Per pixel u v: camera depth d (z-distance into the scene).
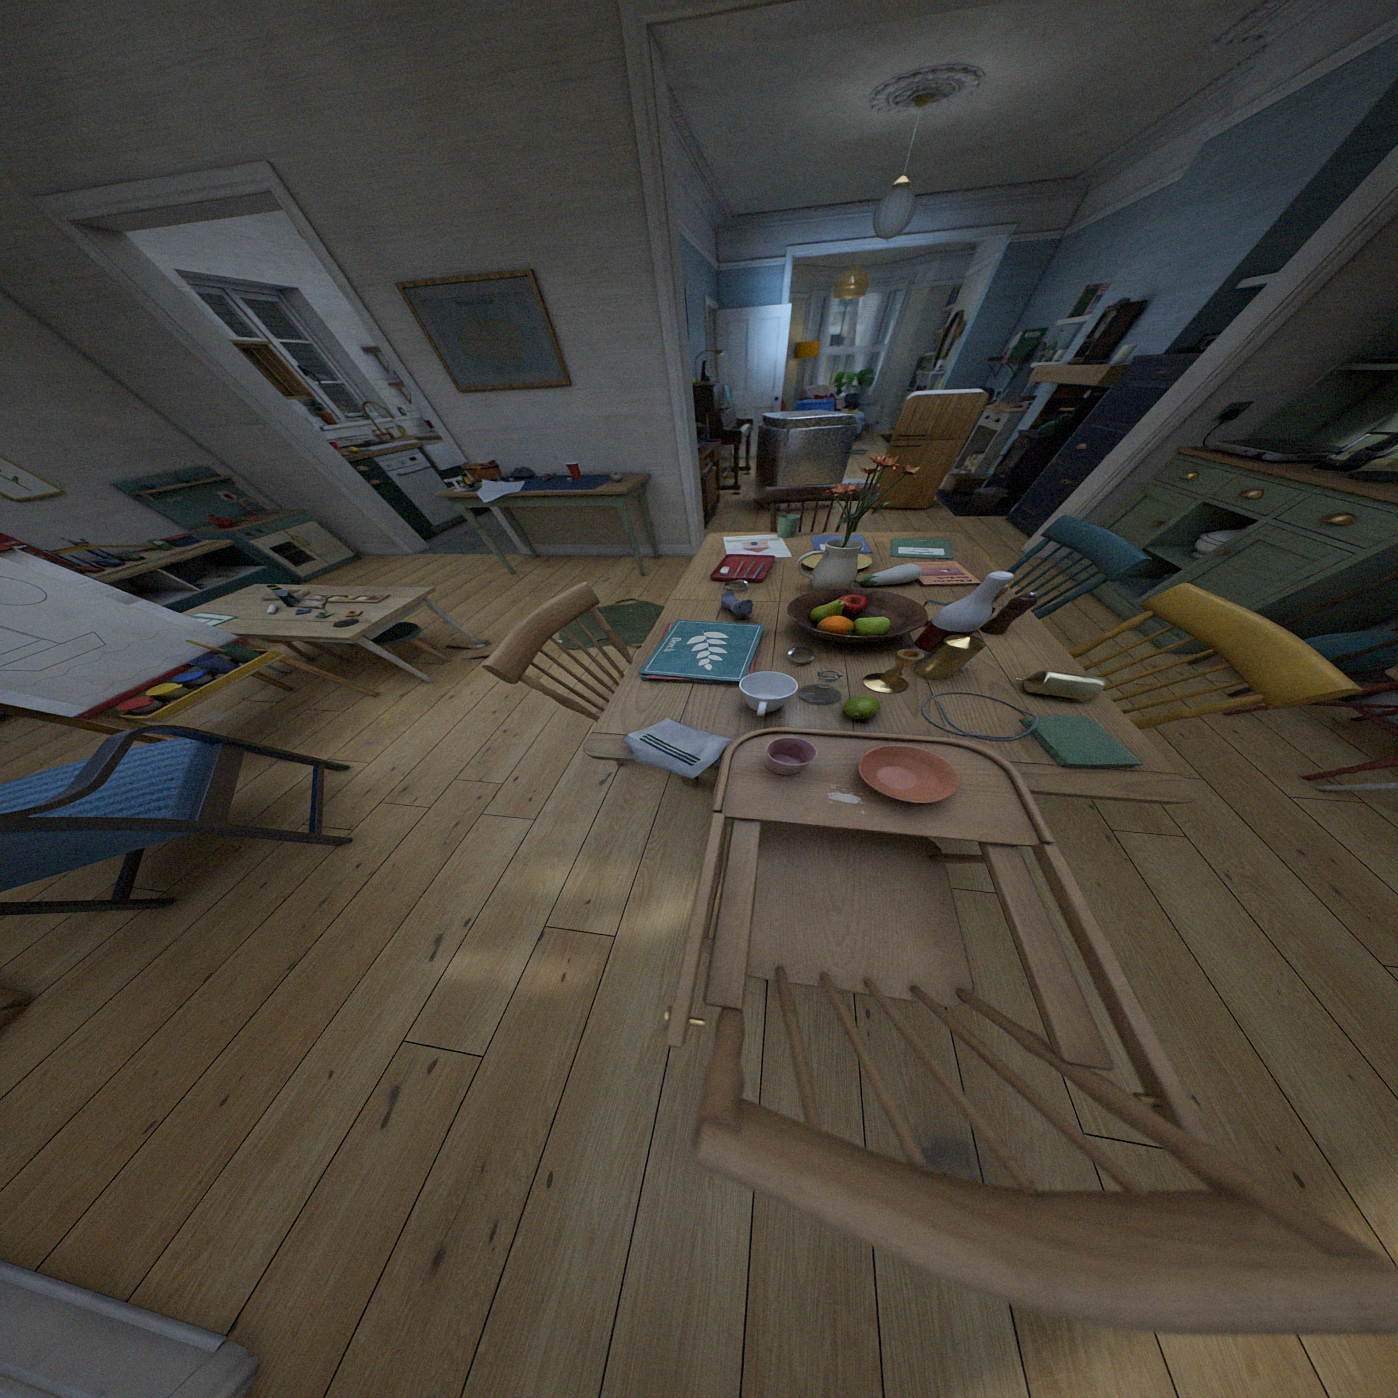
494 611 2.363
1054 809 1.171
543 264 1.531
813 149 2.685
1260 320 1.478
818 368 7.365
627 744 0.602
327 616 1.515
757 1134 0.225
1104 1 1.672
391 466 3.093
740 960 0.396
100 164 1.405
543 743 1.483
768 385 5.059
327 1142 0.718
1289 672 0.576
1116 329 2.424
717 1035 0.324
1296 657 0.578
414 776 1.387
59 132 1.346
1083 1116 0.700
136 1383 0.522
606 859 1.115
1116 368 2.308
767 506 3.713
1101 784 0.549
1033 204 3.586
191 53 1.177
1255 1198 0.212
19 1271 0.623
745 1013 0.834
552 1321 0.571
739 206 3.552
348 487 2.674
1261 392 1.672
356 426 3.329
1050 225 3.689
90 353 2.022
